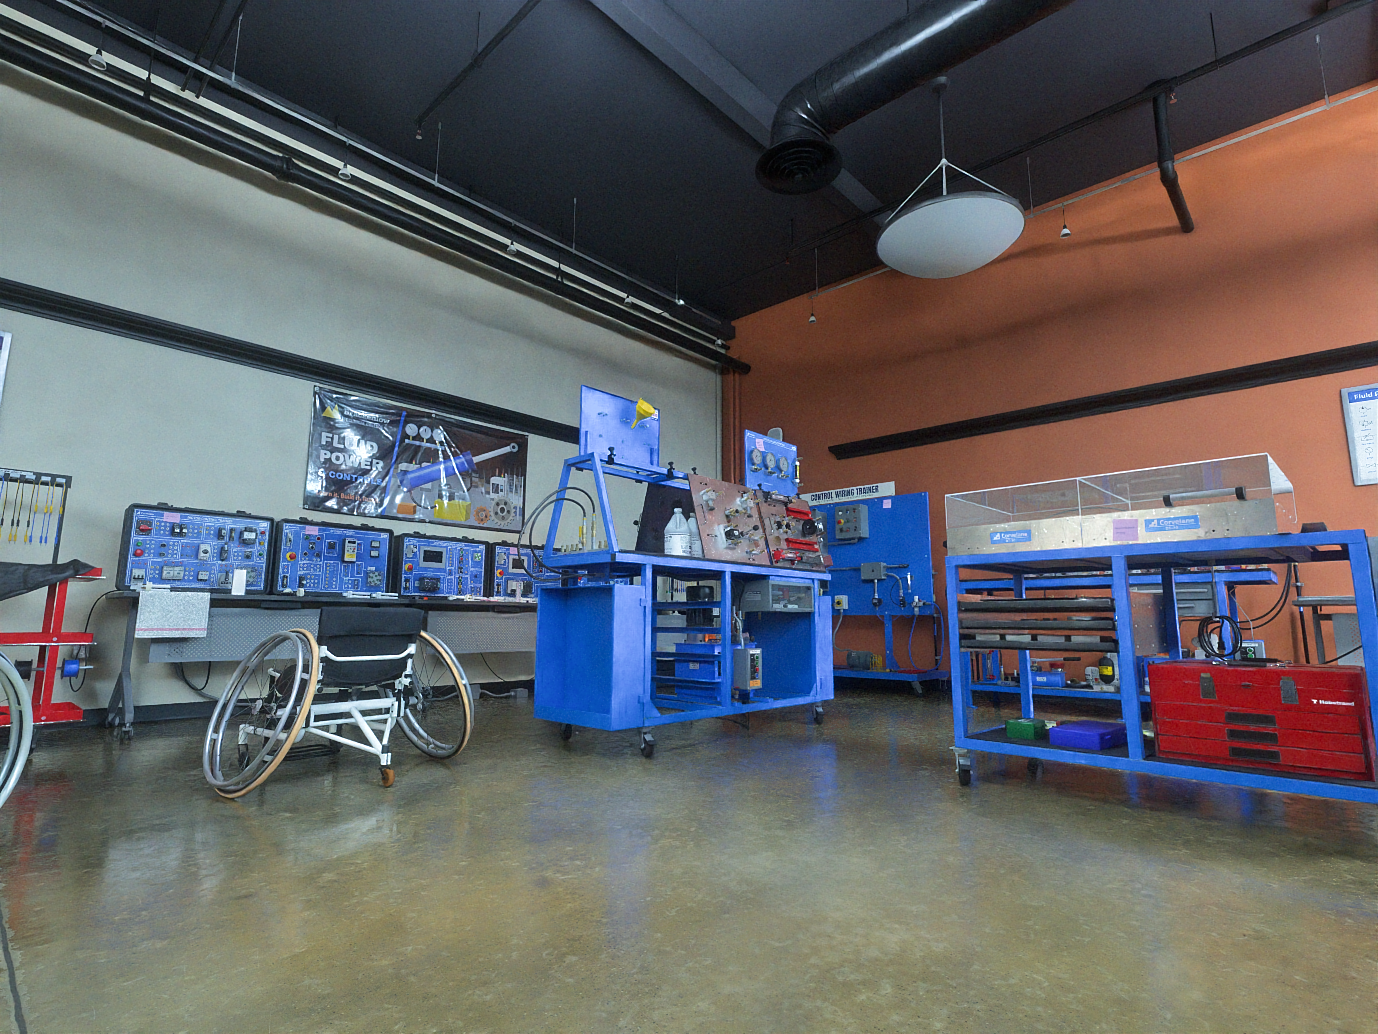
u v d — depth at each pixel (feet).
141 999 3.650
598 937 4.394
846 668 20.935
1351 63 15.046
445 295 19.094
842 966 4.039
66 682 12.648
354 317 17.188
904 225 14.386
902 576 20.233
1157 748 7.512
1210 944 4.341
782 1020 3.487
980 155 18.062
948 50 11.901
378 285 17.722
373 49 14.808
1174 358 17.483
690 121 16.889
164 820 6.905
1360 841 6.427
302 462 15.969
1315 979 3.918
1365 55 14.833
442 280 19.073
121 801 7.617
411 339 18.233
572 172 18.829
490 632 17.185
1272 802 7.825
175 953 4.155
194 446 14.460
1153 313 17.913
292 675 8.722
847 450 23.473
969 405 20.953
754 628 15.214
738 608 13.487
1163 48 14.679
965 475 20.790
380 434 17.367
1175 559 8.615
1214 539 7.135
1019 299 20.294
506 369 20.311
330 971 3.951
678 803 7.652
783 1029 3.410
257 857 5.843
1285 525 7.412
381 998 3.672
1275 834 6.629
